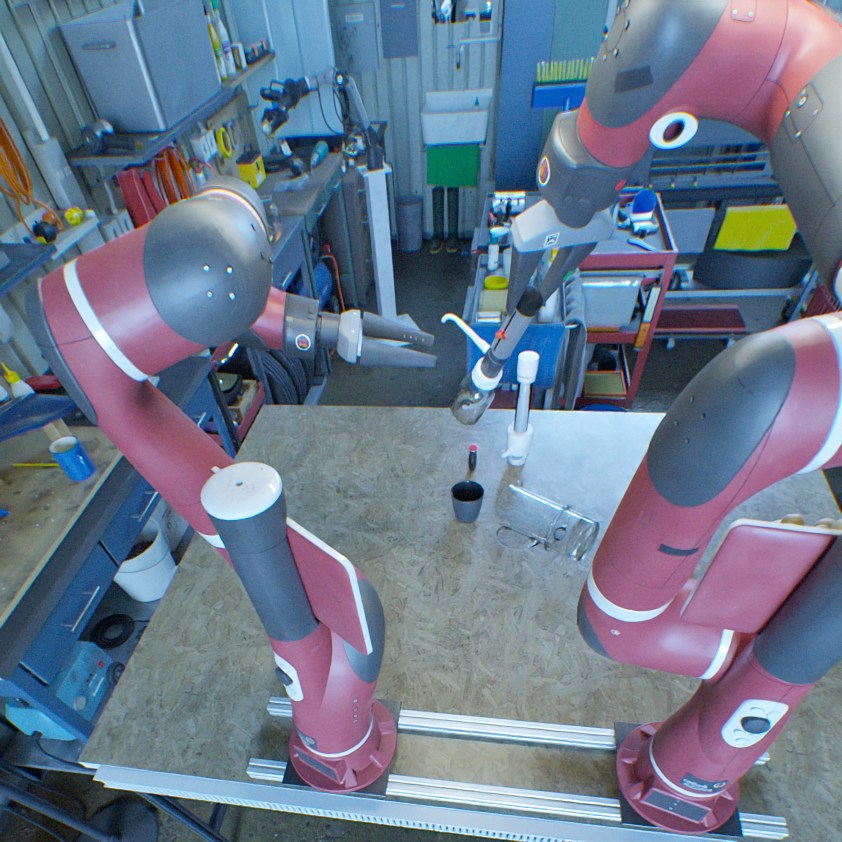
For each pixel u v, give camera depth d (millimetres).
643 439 1553
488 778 1007
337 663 760
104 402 527
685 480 412
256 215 567
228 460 689
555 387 2115
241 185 621
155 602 2211
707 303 3710
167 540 2310
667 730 833
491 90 3894
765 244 2916
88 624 2167
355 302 3973
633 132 526
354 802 1001
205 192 549
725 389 360
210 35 2486
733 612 611
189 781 1045
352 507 1464
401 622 1229
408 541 1375
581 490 1444
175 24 2014
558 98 1891
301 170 3130
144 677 1188
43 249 1610
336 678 772
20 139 1763
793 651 572
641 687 1095
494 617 1220
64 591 1330
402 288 4163
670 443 415
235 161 3044
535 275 2183
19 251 1611
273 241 2586
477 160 3868
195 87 2171
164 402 599
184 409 1775
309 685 761
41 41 1813
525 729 1032
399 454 1584
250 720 1110
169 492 650
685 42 461
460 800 974
